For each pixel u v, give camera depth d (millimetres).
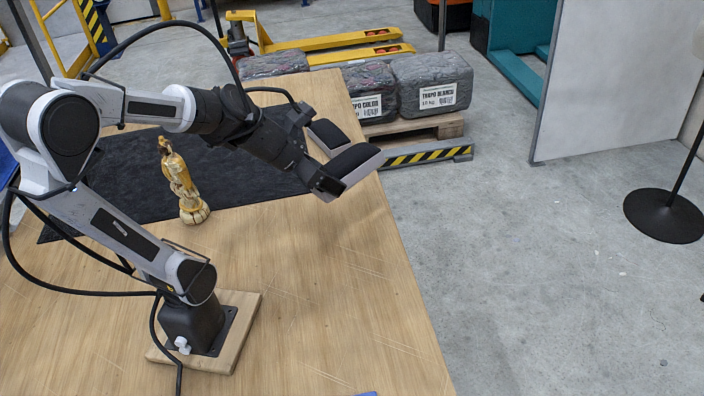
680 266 1797
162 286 600
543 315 1693
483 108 2857
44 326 729
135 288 781
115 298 767
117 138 1177
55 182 403
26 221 948
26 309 760
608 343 1575
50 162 380
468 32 3820
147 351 668
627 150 2420
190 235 874
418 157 2419
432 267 1920
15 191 409
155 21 4808
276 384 629
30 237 906
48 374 659
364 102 2335
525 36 3270
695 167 2266
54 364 672
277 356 662
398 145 2501
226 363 645
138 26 4742
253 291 758
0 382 650
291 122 672
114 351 685
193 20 4687
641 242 1917
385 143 2526
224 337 674
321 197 749
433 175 2386
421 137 2543
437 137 2501
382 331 681
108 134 1202
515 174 2339
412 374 624
